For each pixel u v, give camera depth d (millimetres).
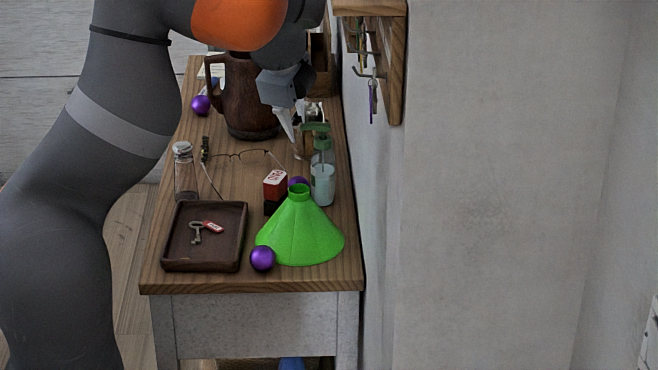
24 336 1137
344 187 1733
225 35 1100
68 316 1133
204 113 1983
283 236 1520
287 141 1889
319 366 2278
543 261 1062
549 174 1004
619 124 957
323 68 2185
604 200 1008
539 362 1138
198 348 1557
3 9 2984
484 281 1071
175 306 1511
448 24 911
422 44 920
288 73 1618
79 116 1117
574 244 1052
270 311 1526
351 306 1525
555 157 993
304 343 1564
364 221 1516
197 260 1481
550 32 921
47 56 3075
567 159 995
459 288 1074
